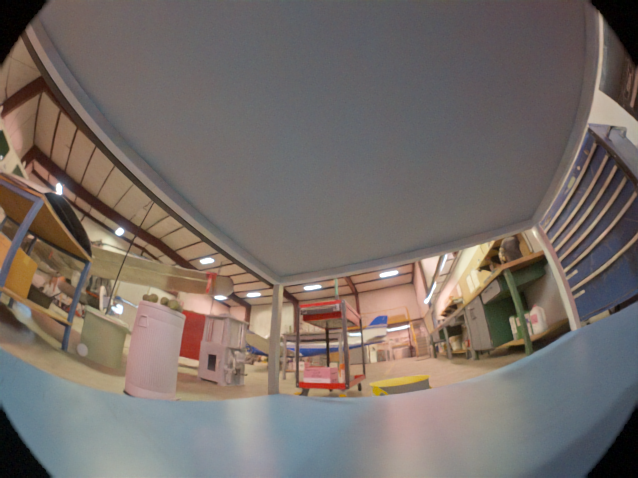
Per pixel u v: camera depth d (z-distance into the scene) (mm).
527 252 1561
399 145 381
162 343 754
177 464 75
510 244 1471
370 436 209
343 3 160
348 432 238
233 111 313
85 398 86
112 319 940
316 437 221
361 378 1658
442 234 654
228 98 290
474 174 424
